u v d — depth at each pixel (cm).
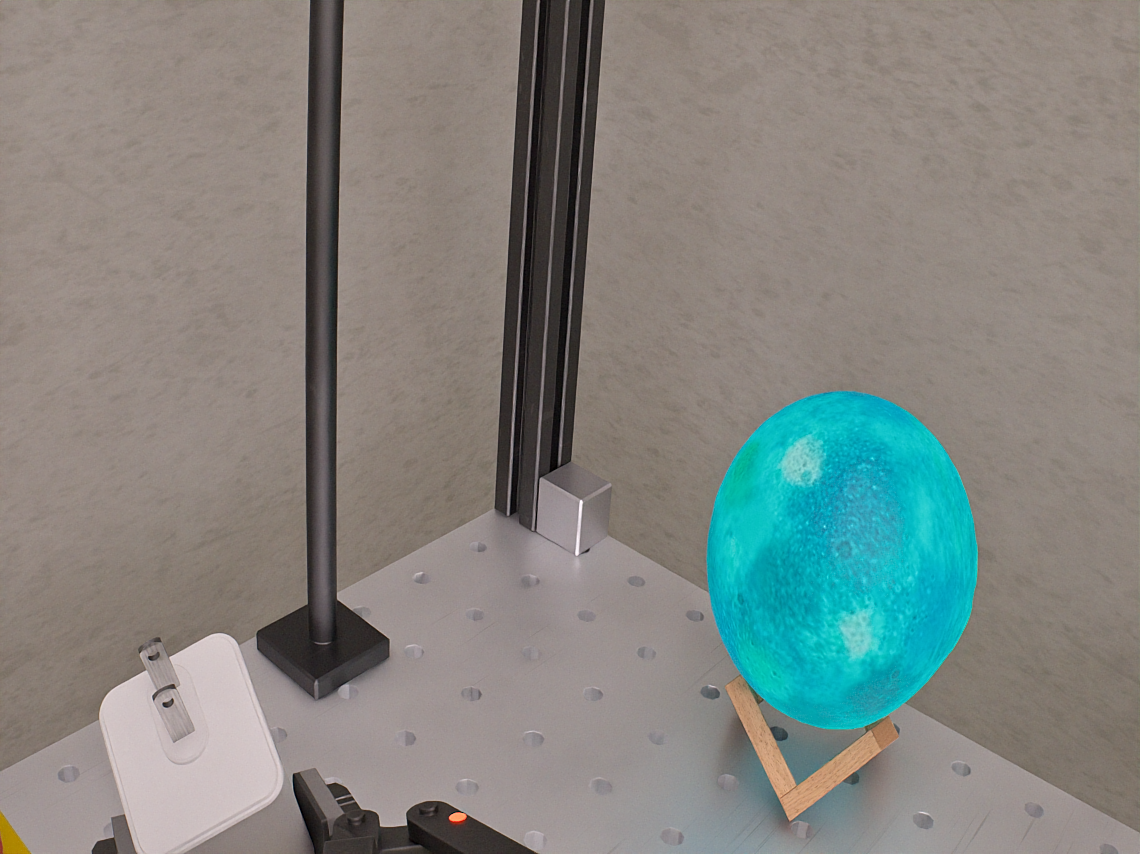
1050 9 79.1
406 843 30.3
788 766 68.5
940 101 86.3
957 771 69.9
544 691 72.4
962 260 87.8
